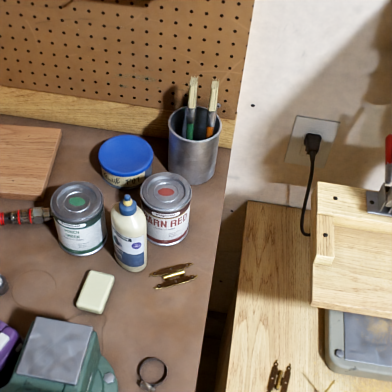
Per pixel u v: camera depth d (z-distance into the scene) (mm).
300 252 1167
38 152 1038
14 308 843
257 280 1115
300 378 983
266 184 1208
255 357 1005
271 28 905
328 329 1016
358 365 968
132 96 1029
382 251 840
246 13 857
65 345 685
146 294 875
